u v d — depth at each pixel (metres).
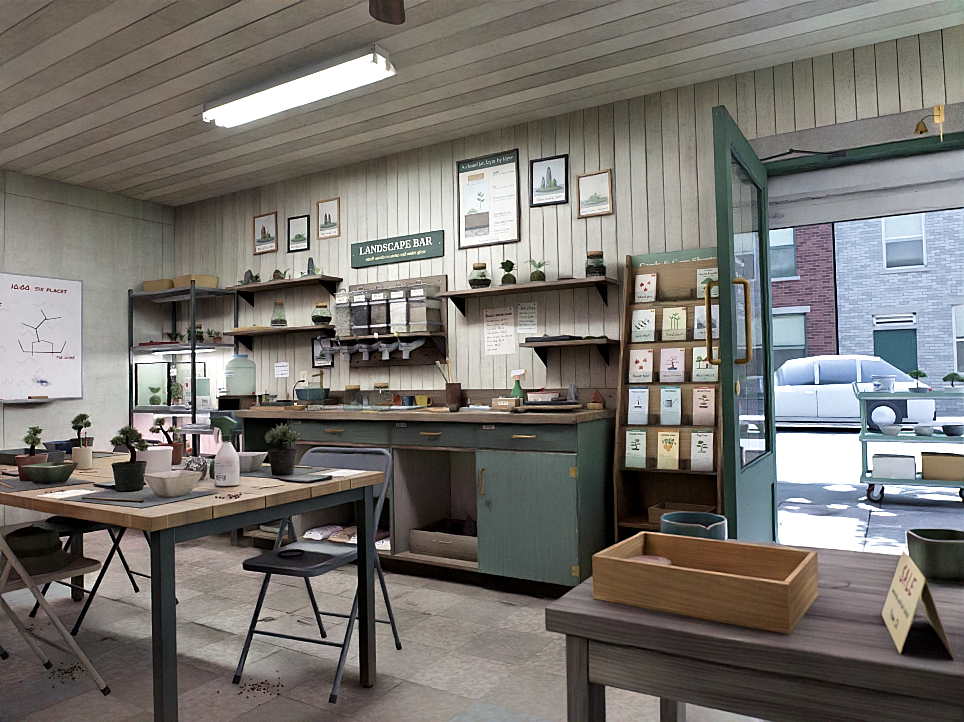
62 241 5.039
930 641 0.882
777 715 0.894
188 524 1.795
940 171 3.076
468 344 4.278
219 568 3.951
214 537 4.752
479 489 3.461
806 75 3.290
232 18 2.826
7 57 3.088
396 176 4.593
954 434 5.381
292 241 5.084
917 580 0.863
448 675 2.471
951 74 2.979
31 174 4.831
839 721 0.856
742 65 3.359
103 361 5.282
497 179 4.176
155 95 3.566
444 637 2.840
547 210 4.007
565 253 3.946
